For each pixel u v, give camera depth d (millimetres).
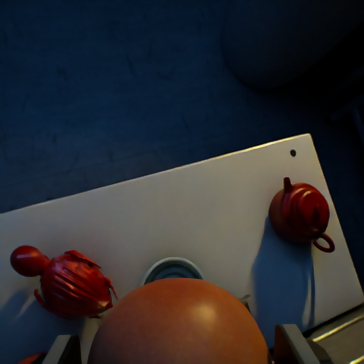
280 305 453
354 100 1457
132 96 1405
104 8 1457
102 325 119
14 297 371
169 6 1550
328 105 1679
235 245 454
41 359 106
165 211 438
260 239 465
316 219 426
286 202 442
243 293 442
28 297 374
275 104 1593
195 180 458
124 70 1421
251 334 111
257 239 464
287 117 1596
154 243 425
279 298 455
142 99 1415
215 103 1506
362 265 1534
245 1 1231
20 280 376
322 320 465
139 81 1428
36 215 395
